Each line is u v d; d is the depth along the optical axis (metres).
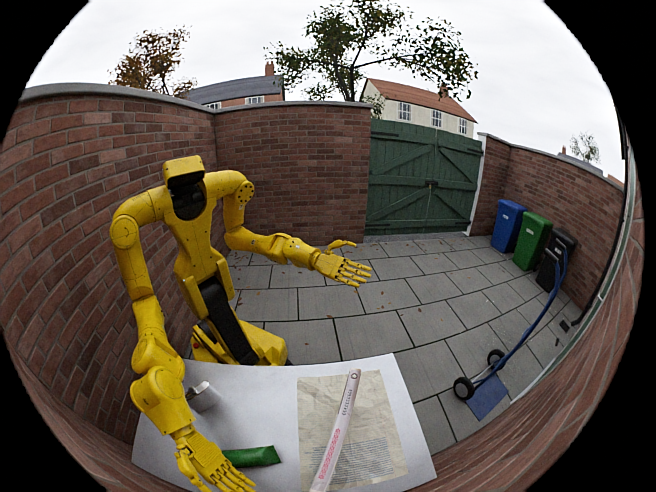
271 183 2.517
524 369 0.851
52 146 0.226
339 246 0.654
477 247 2.828
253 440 0.304
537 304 1.443
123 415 0.413
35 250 0.199
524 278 1.936
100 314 0.558
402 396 0.407
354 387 0.293
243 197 0.752
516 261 2.238
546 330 1.069
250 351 0.913
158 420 0.164
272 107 2.091
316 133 2.289
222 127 2.121
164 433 0.151
